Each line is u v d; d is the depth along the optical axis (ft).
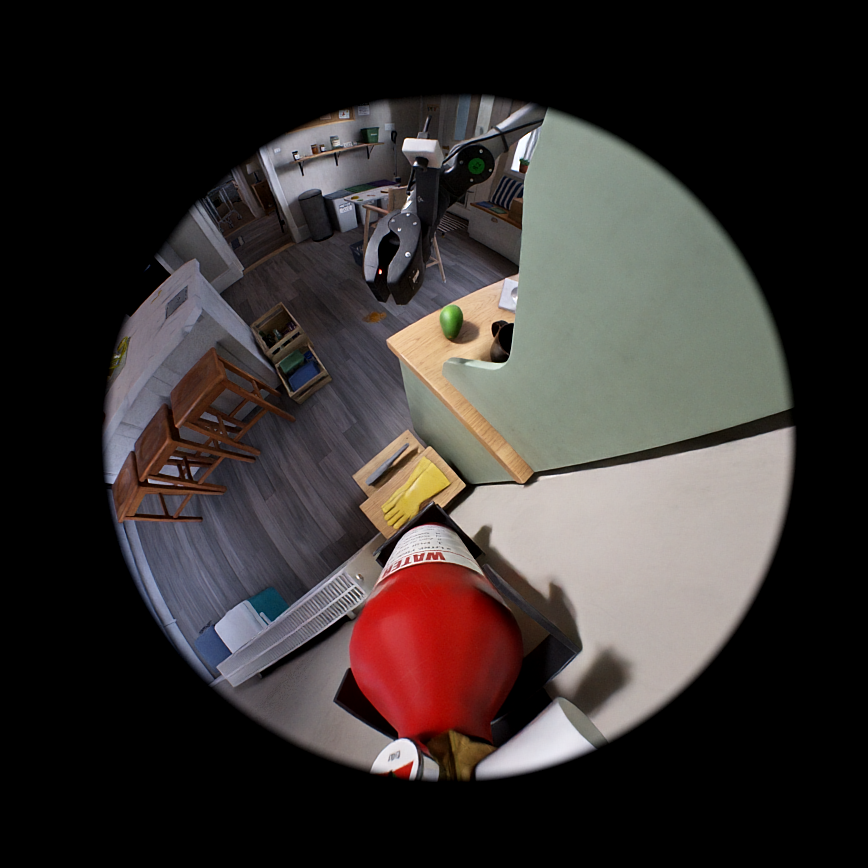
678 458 0.440
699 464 0.352
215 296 2.348
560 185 0.233
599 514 0.600
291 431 3.962
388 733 0.175
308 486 3.736
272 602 2.712
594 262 0.322
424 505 2.532
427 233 0.689
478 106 2.241
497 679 0.193
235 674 0.833
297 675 0.812
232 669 0.853
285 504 3.573
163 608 1.916
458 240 6.368
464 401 1.394
